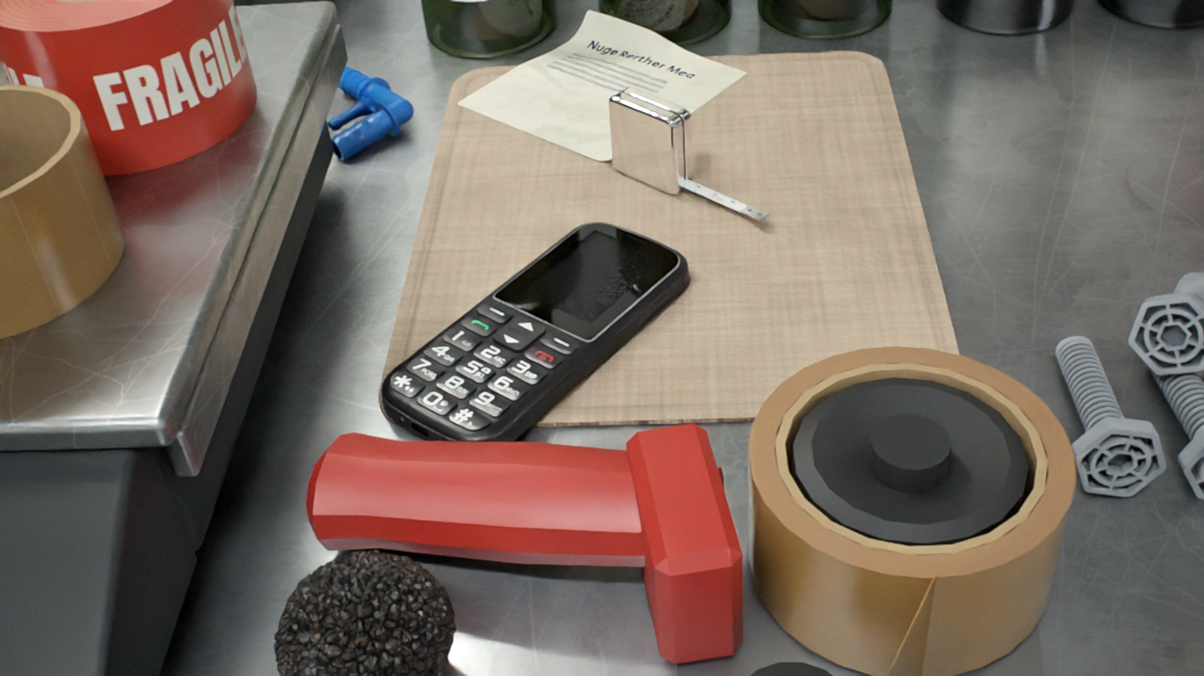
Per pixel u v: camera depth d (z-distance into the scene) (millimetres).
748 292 547
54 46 459
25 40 461
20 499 390
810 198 595
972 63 681
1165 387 476
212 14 485
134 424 389
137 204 478
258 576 453
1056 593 423
